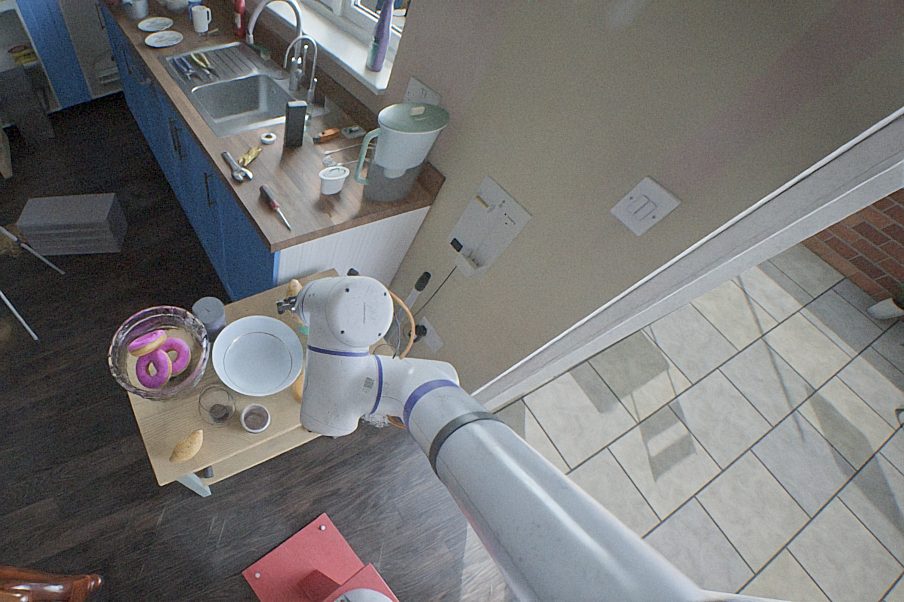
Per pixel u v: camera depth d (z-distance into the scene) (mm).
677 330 1935
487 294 1042
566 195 713
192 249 2167
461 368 1290
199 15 1525
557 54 610
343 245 1110
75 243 2095
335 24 1272
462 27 750
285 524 1538
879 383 1772
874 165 388
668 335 1919
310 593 1159
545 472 265
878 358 1847
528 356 992
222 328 984
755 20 386
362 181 983
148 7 1771
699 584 1369
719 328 1942
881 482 1523
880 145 378
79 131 2772
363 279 446
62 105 2786
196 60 1437
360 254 1196
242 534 1522
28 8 2150
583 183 671
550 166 718
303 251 1057
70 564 1465
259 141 1176
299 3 1372
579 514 220
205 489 1410
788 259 2206
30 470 1631
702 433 1662
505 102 744
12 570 1130
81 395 1786
